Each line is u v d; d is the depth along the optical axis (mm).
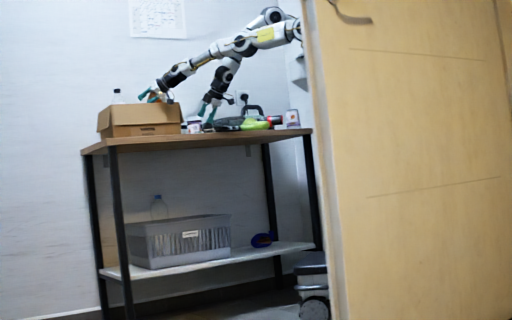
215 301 2808
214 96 2356
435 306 1618
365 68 1544
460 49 1796
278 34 2139
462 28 1816
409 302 1559
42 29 2492
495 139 1858
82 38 2588
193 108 2854
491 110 1861
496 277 1800
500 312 1801
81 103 2562
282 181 3086
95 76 2607
